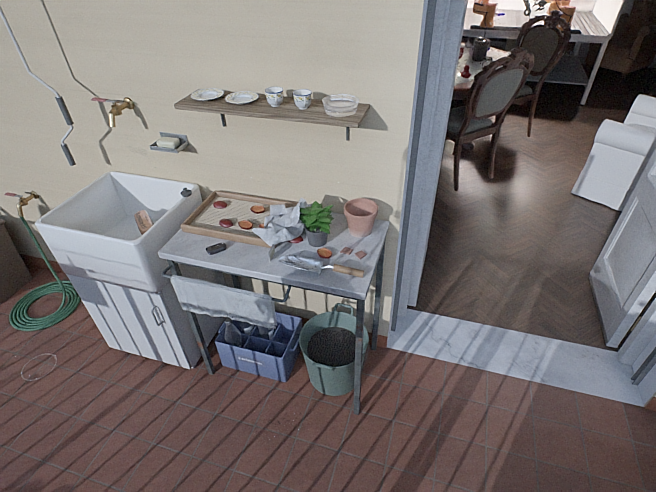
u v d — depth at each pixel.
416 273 2.203
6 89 1.830
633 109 3.282
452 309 2.360
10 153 2.095
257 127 1.569
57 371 2.093
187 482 1.672
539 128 4.242
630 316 1.971
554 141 4.003
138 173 1.912
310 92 1.343
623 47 5.016
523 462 1.705
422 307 2.377
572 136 4.081
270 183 1.718
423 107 1.566
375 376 2.033
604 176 3.043
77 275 1.763
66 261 1.719
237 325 2.181
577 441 1.767
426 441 1.780
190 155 1.752
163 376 2.057
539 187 3.358
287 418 1.874
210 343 2.209
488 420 1.847
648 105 3.208
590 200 3.196
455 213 3.098
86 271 1.721
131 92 1.641
